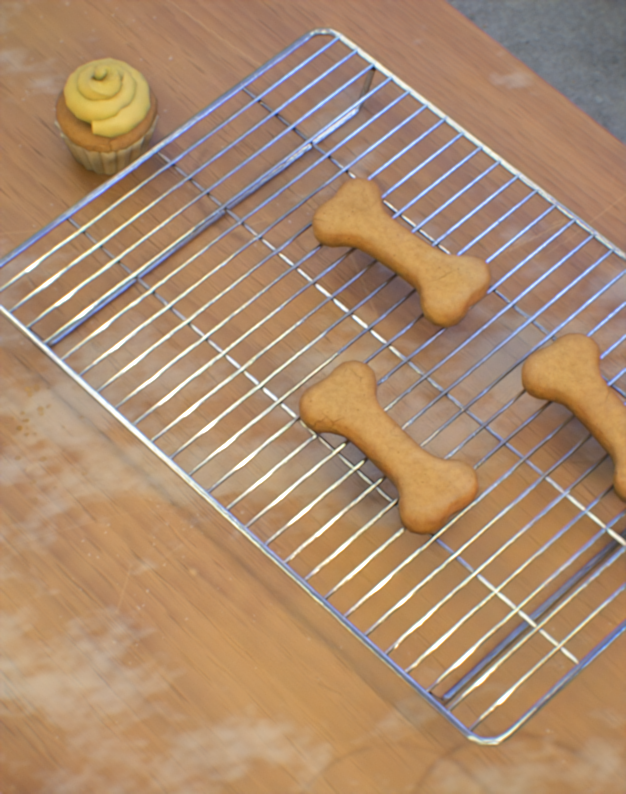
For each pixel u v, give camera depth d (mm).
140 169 1281
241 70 1319
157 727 1102
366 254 1250
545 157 1286
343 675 1117
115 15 1341
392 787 1086
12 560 1150
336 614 1102
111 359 1214
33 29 1335
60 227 1260
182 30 1335
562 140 1292
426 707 1108
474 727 1071
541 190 1237
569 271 1244
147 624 1132
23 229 1259
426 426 1192
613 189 1274
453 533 1159
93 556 1152
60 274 1208
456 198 1235
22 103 1306
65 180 1277
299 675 1117
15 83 1314
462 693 1112
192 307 1232
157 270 1244
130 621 1132
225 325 1226
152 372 1210
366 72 1282
